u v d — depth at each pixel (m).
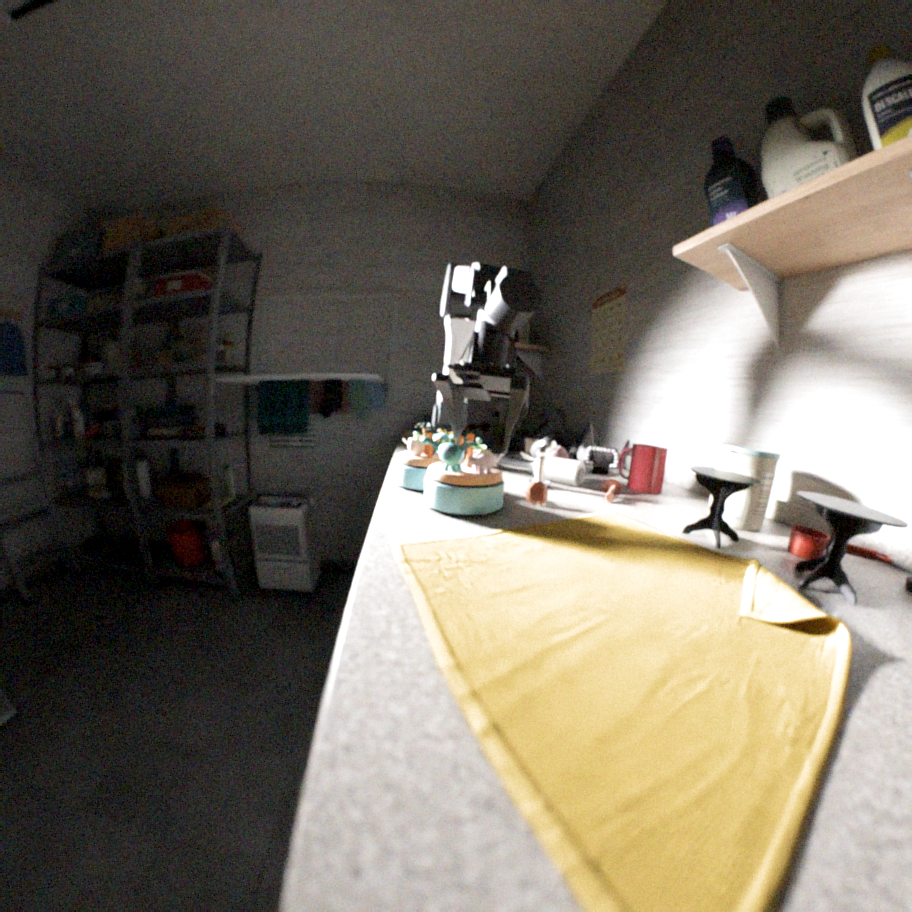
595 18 0.397
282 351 1.531
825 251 0.236
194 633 1.021
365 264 1.516
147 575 1.208
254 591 1.456
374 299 1.572
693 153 0.453
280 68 0.553
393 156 1.189
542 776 0.088
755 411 0.460
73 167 0.548
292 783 0.552
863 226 0.160
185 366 1.085
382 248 1.512
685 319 0.622
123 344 0.973
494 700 0.130
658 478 0.570
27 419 0.833
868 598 0.155
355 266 1.508
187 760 0.499
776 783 0.058
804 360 0.345
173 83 0.445
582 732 0.108
